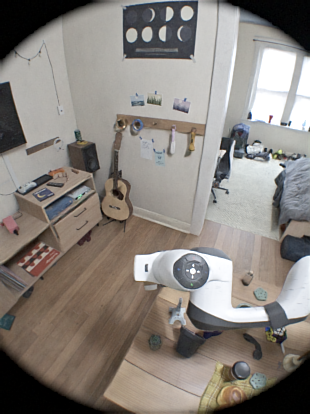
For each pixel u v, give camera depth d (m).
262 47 3.317
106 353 1.237
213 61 1.210
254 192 2.965
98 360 1.194
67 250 1.856
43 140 1.773
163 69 1.383
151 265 0.471
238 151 3.975
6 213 1.621
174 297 0.867
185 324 0.765
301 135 3.845
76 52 1.585
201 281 0.345
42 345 1.235
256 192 2.964
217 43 1.119
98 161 2.088
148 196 2.218
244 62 3.577
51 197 1.543
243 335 0.695
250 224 2.348
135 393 0.563
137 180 2.154
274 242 2.107
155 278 0.462
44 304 1.500
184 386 0.584
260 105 3.996
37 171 1.813
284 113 3.841
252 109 4.151
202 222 2.113
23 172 1.677
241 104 4.079
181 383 0.592
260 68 3.570
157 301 0.851
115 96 1.689
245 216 2.479
